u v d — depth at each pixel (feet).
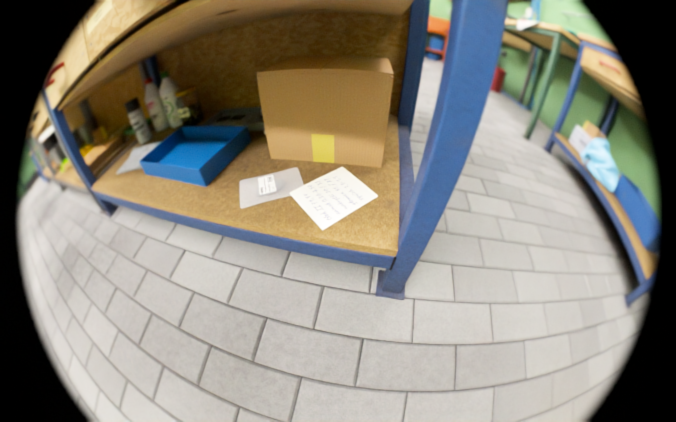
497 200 2.157
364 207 1.309
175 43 1.563
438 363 1.123
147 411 0.704
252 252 1.697
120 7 0.291
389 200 1.352
